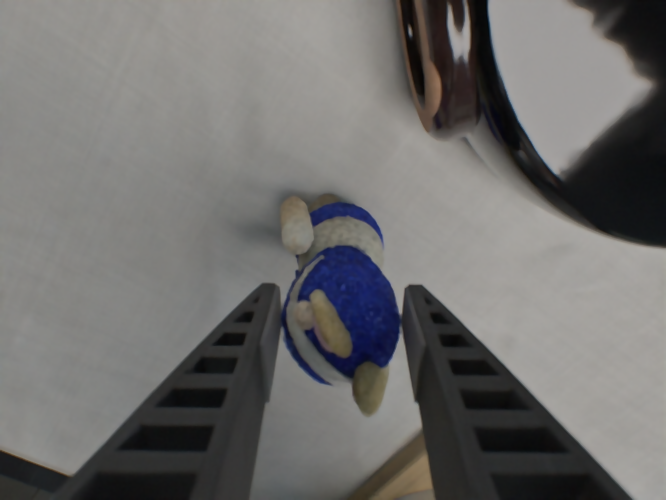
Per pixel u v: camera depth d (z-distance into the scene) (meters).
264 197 0.194
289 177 0.189
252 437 0.089
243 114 0.177
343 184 0.191
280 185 0.191
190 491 0.068
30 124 0.178
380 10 0.160
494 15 0.104
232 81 0.171
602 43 0.106
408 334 0.115
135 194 0.193
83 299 0.218
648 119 0.115
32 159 0.185
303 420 0.260
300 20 0.161
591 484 0.065
